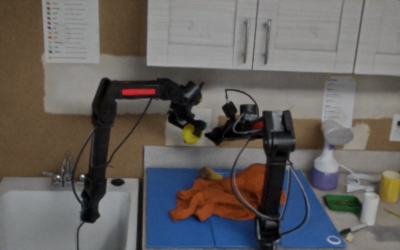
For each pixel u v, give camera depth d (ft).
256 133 5.107
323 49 5.815
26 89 6.691
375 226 6.126
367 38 5.798
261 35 5.666
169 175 6.943
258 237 5.186
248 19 5.450
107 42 6.602
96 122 5.418
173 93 5.769
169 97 5.790
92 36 6.556
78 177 6.861
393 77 7.147
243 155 7.231
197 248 5.467
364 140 7.414
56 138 6.944
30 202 6.709
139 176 7.244
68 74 6.683
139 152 7.128
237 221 5.952
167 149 7.088
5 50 6.507
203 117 7.035
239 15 5.572
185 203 6.133
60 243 6.915
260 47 5.709
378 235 5.945
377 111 7.288
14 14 6.378
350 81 7.100
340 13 5.703
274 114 4.989
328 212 6.369
